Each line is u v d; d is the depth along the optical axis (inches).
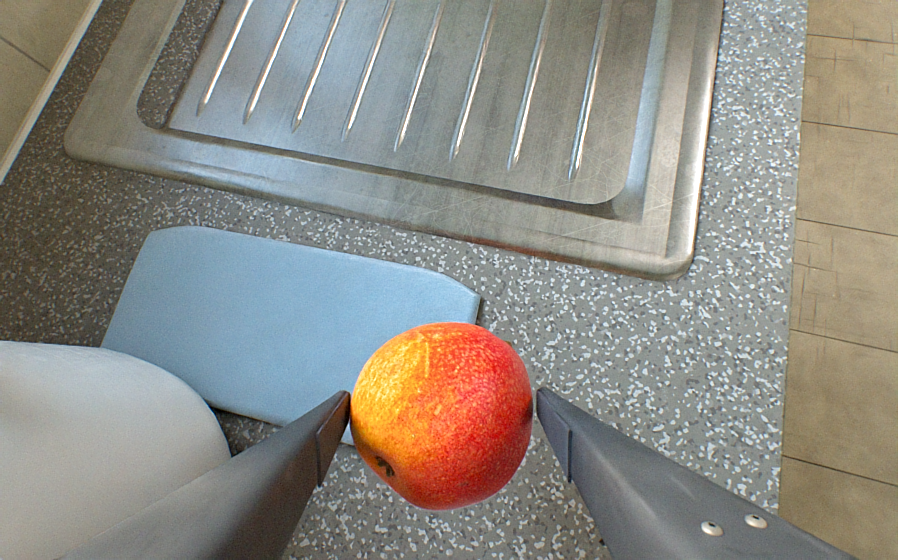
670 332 9.80
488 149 11.80
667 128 11.08
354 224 11.48
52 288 12.03
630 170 11.13
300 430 4.69
